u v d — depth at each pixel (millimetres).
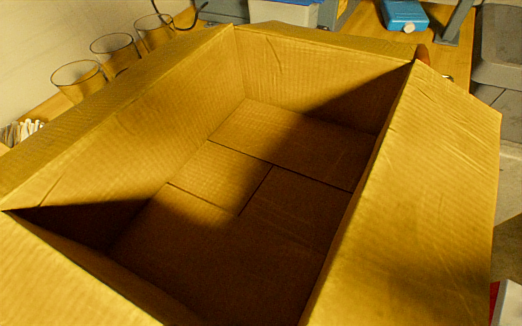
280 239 326
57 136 273
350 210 209
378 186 203
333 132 433
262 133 439
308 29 431
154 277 304
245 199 368
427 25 620
